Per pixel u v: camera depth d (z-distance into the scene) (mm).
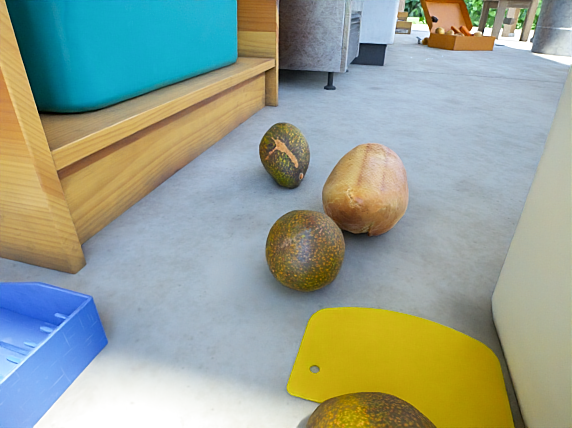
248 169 582
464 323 303
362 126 808
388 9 1552
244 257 379
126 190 453
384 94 1122
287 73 1444
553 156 226
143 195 490
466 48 2593
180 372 258
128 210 460
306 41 1082
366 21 1596
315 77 1372
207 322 300
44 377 222
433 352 274
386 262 375
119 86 443
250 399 241
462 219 456
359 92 1140
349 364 264
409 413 161
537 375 211
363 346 279
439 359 269
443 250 396
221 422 227
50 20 353
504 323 270
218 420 228
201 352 273
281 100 1018
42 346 218
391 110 944
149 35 482
